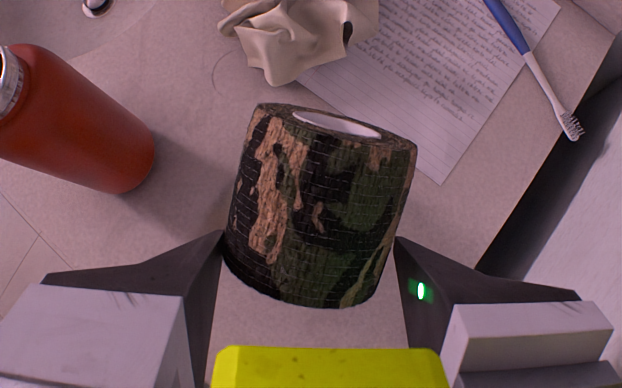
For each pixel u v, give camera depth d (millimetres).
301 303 133
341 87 407
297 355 66
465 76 406
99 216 400
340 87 407
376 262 138
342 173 121
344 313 384
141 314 88
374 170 123
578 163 452
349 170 121
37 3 613
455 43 410
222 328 385
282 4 380
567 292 107
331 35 406
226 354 68
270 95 409
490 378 91
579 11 413
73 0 619
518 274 418
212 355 383
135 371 74
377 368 64
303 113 148
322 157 120
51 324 82
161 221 398
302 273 129
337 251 128
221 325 386
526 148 397
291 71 401
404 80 407
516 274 422
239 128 406
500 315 95
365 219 127
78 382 70
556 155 547
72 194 403
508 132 399
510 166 396
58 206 402
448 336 100
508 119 401
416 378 63
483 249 387
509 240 511
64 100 242
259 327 385
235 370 62
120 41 421
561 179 474
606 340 92
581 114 549
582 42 409
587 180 401
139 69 416
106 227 399
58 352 76
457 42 410
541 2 414
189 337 101
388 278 387
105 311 88
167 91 412
